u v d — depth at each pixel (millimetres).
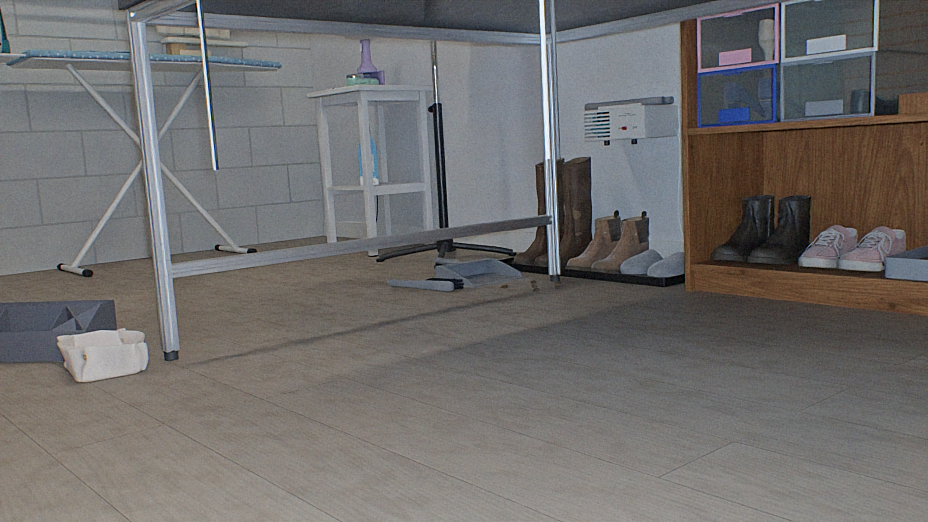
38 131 3722
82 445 1366
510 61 3415
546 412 1396
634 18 2331
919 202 2285
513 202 3505
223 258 1973
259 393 1604
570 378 1588
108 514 1091
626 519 991
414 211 4033
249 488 1146
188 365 1857
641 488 1075
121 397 1633
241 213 4354
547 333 1972
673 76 2839
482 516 1018
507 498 1066
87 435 1415
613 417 1353
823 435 1229
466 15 2138
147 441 1365
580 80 3148
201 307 2584
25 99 3682
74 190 3828
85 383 1755
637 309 2192
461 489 1102
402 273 3065
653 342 1832
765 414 1331
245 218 4370
